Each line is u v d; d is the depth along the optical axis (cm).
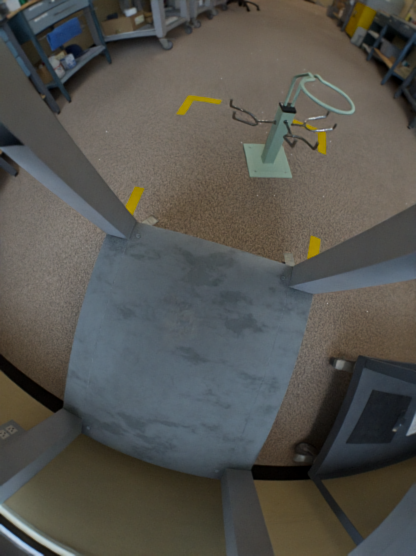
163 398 45.9
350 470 43.5
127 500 29.8
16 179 81.2
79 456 39.1
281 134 62.7
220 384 46.8
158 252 52.4
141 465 46.8
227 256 52.4
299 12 166.2
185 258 52.2
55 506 17.0
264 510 33.8
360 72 110.7
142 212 76.7
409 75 71.2
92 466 37.6
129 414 44.8
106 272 51.3
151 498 33.4
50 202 77.8
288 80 96.2
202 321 49.6
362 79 107.0
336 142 86.0
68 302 70.2
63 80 74.8
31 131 14.9
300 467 57.3
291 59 104.2
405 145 91.1
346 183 81.1
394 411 48.2
